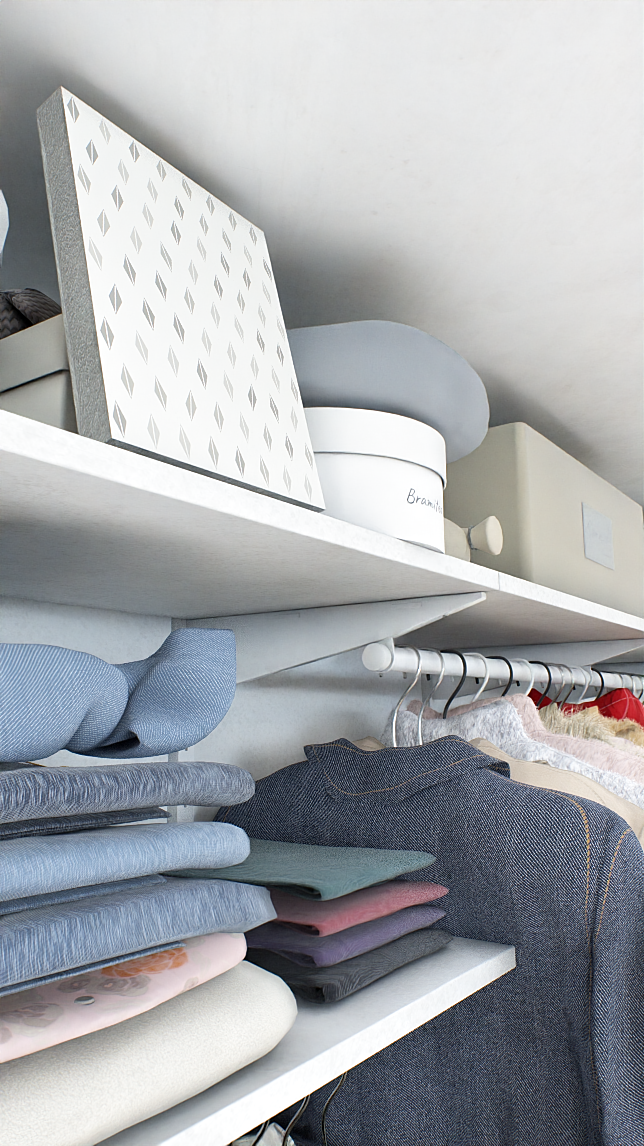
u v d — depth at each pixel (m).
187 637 0.524
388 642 0.854
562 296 0.832
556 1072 0.708
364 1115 0.799
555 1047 0.712
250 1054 0.467
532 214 0.695
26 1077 0.374
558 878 0.687
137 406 0.455
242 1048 0.462
